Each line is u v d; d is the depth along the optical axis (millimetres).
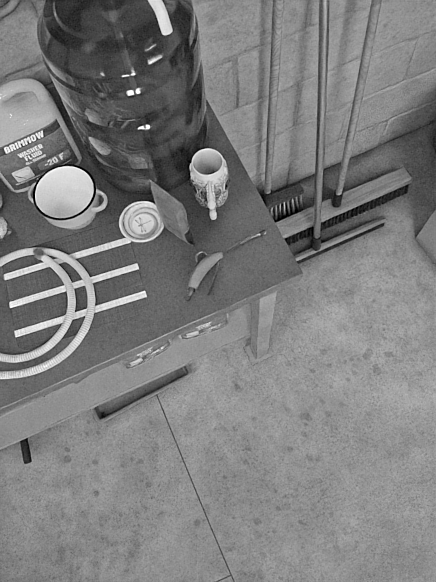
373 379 1836
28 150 1081
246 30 1293
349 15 1397
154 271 1109
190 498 1741
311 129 1819
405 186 2032
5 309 1100
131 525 1723
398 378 1832
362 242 2011
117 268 1114
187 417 1829
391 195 2029
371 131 2009
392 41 1572
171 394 1859
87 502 1755
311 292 1956
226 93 1468
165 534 1708
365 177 2104
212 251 1117
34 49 1088
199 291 1088
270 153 1612
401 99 1894
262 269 1097
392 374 1838
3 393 1040
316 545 1671
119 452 1803
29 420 1658
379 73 1693
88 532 1723
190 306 1078
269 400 1832
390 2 1413
